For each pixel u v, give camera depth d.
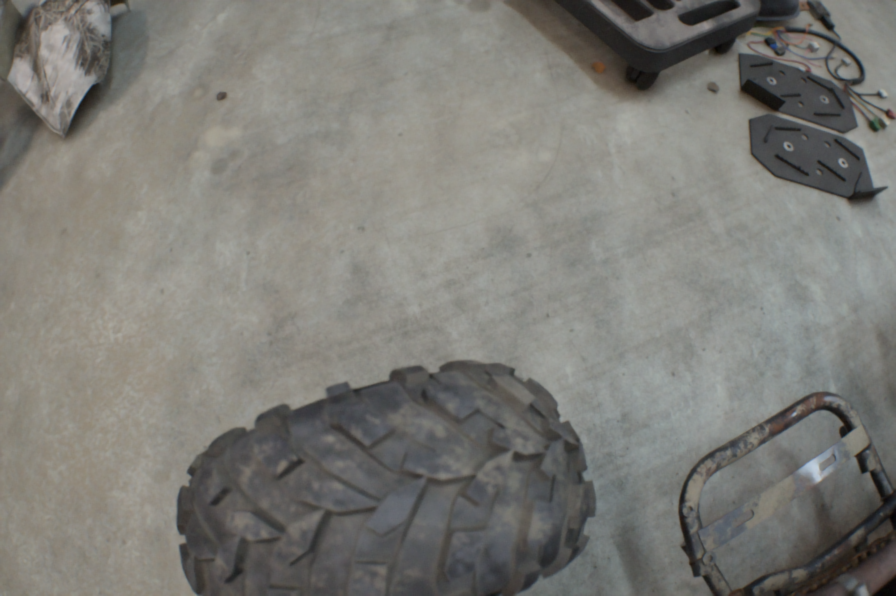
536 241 0.861
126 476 0.717
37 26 0.899
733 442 0.567
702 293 0.816
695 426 0.732
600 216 0.877
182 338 0.808
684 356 0.776
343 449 0.370
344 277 0.844
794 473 0.539
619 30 0.881
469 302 0.822
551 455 0.412
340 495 0.343
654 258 0.843
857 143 0.945
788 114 0.969
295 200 0.905
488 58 1.030
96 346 0.804
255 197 0.911
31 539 0.664
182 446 0.738
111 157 0.969
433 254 0.856
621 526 0.680
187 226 0.892
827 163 0.915
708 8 0.928
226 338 0.807
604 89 0.992
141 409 0.761
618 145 0.936
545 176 0.911
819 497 0.671
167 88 1.039
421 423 0.388
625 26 0.873
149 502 0.701
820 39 1.083
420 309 0.819
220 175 0.934
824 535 0.646
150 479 0.716
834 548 0.504
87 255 0.877
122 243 0.884
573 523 0.412
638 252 0.848
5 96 1.093
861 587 0.258
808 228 0.861
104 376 0.783
